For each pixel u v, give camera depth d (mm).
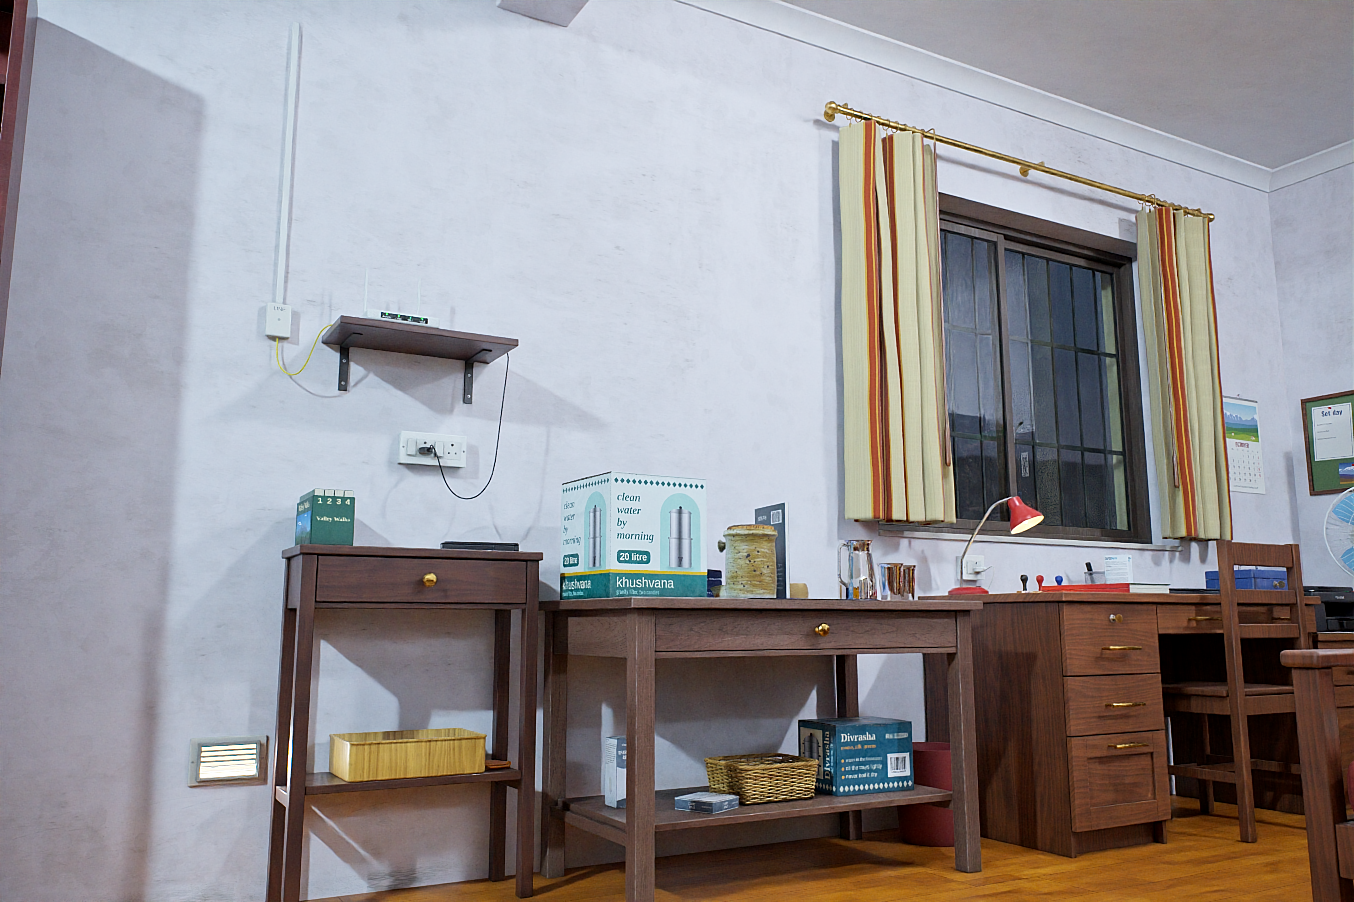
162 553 2530
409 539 2825
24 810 2326
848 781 2885
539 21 3242
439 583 2595
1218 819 3623
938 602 2894
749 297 3486
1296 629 3507
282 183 2792
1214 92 4264
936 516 3515
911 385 3581
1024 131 4275
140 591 2496
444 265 2981
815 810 2697
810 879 2782
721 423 3363
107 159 2592
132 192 2609
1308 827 1914
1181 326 4318
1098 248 4596
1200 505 4242
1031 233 4405
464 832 2788
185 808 2479
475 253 3032
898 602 2826
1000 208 4151
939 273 3703
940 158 4016
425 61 3039
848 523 3557
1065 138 4395
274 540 2658
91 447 2488
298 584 2463
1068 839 3043
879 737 2950
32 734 2353
